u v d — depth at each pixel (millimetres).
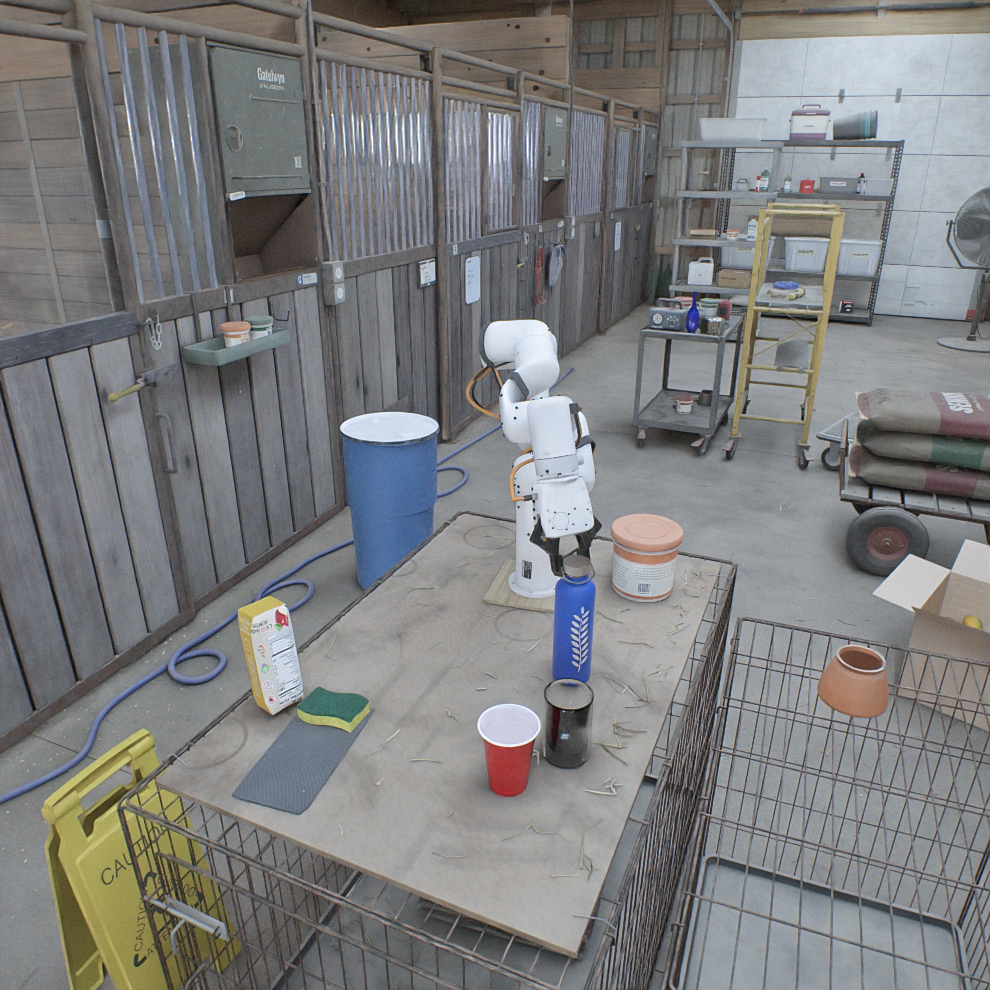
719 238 7737
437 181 4342
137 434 2617
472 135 4631
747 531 3807
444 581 1775
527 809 1147
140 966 1513
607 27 9514
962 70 8104
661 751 2381
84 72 2267
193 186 2945
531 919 977
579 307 7447
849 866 1843
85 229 4023
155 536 2766
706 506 4084
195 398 2927
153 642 2829
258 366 3236
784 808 2165
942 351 7522
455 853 1073
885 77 8399
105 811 1532
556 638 1394
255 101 2958
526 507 1625
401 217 4149
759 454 4813
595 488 4307
